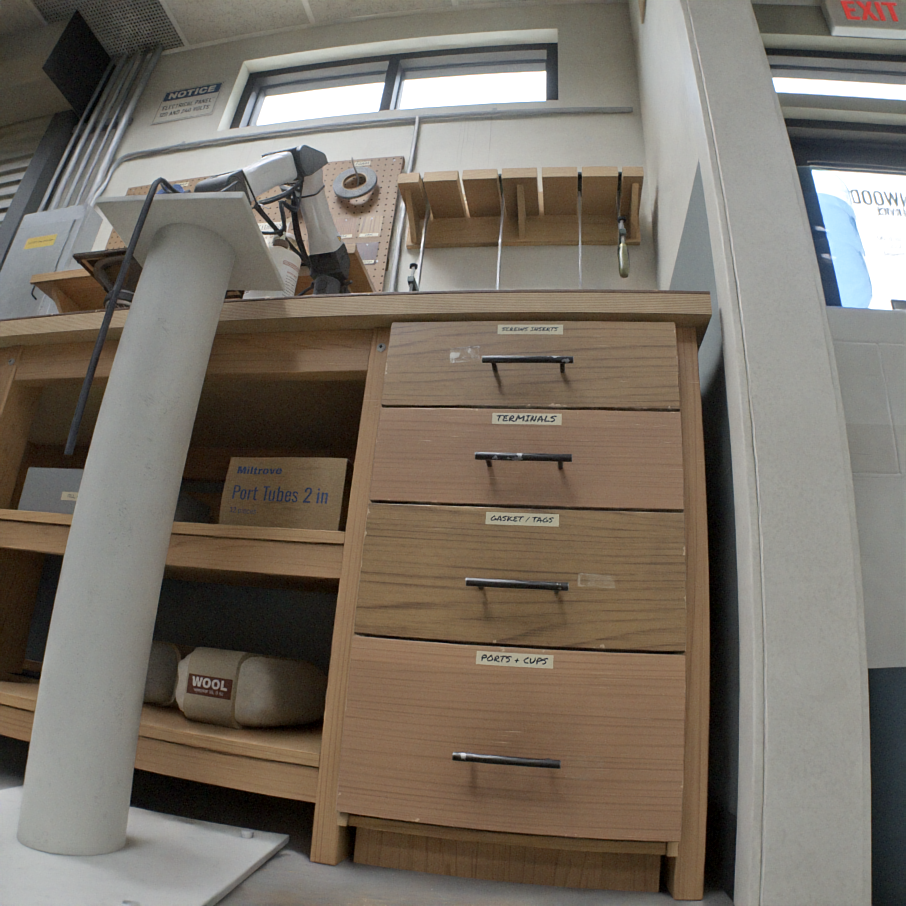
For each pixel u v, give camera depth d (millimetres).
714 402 1069
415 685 838
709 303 957
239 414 1492
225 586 1676
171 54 2568
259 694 1036
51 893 519
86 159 2327
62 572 746
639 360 946
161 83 2496
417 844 826
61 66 2274
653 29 1628
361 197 2023
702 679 814
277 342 1096
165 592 1695
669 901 722
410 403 978
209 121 2337
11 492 1178
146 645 767
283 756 864
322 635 1594
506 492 909
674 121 1390
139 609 756
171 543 1005
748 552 792
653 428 908
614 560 855
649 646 811
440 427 957
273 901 638
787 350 858
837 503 778
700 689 810
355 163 2081
